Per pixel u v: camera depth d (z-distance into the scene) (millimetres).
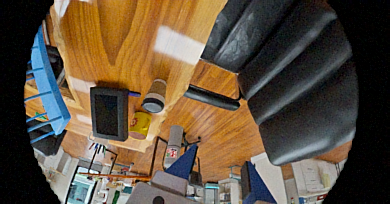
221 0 289
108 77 492
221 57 695
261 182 108
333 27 340
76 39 379
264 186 105
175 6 305
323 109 350
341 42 317
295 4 522
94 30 357
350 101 286
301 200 2361
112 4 305
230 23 561
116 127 518
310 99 391
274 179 2511
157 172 95
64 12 315
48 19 1046
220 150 3012
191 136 2588
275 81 524
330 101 336
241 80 691
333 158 3282
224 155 3237
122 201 5194
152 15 323
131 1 300
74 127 869
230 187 4885
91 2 301
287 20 486
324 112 347
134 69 455
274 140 487
